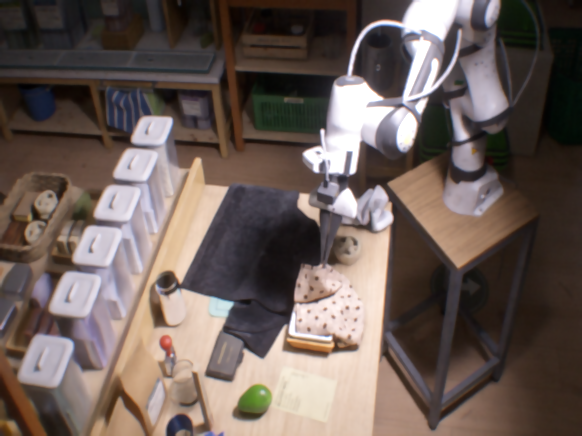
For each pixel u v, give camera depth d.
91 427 1.421
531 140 3.324
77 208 2.036
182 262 1.788
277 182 3.371
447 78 1.844
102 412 1.371
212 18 3.289
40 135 3.822
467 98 1.769
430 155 3.011
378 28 3.012
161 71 3.283
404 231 3.073
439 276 2.870
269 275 1.698
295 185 3.346
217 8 3.305
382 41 3.037
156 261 1.668
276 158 3.504
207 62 3.311
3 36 4.012
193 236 1.853
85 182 3.483
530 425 2.339
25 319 1.794
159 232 1.837
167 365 1.507
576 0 4.551
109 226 1.688
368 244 1.787
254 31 3.254
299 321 1.552
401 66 3.174
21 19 3.476
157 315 1.657
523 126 3.285
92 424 1.427
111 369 1.528
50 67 3.406
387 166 3.146
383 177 3.343
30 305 1.819
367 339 1.574
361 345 1.563
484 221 1.959
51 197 2.097
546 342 2.584
